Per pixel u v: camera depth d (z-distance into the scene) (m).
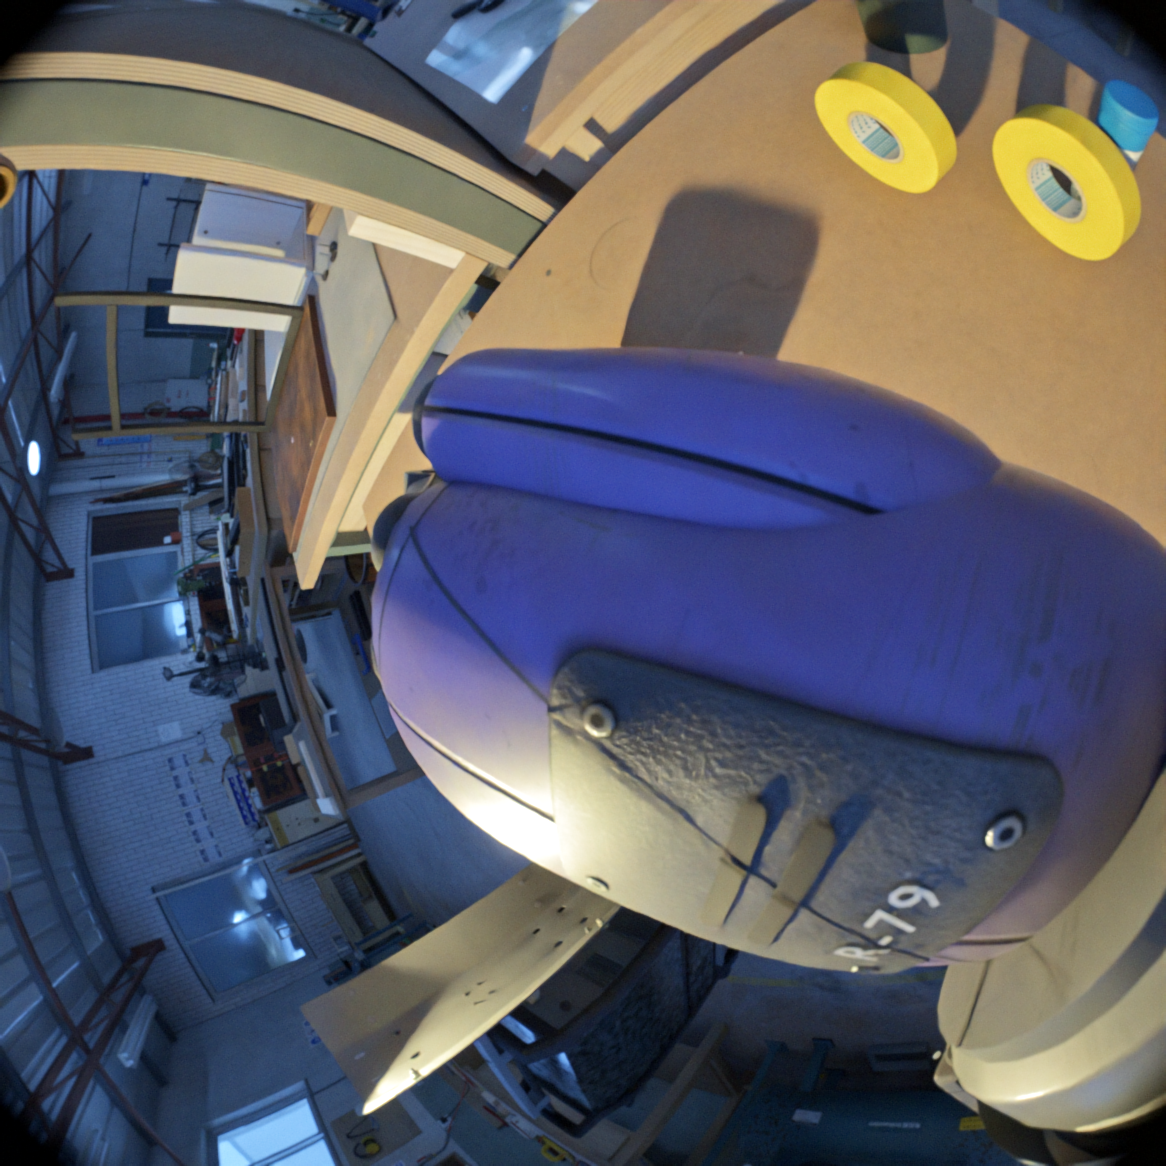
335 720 3.620
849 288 0.172
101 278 2.467
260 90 0.095
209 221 0.589
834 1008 0.889
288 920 3.504
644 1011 0.701
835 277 0.175
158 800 3.041
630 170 0.234
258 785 3.803
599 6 0.158
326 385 0.572
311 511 0.694
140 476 4.006
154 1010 1.182
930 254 0.138
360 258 0.489
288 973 3.040
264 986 2.739
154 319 3.788
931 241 0.134
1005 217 0.101
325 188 0.190
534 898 0.801
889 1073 0.699
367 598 1.984
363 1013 0.452
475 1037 0.404
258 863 3.664
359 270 0.491
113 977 1.242
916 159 0.100
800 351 0.199
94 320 2.858
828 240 0.171
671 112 0.199
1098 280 0.077
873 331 0.171
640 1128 0.750
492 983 0.579
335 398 0.564
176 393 4.741
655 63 0.203
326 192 0.194
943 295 0.141
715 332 0.228
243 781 3.781
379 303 0.448
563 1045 0.522
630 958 0.738
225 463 2.363
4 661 1.550
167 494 4.378
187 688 3.890
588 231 0.269
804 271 0.185
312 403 0.597
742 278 0.209
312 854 4.120
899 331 0.162
